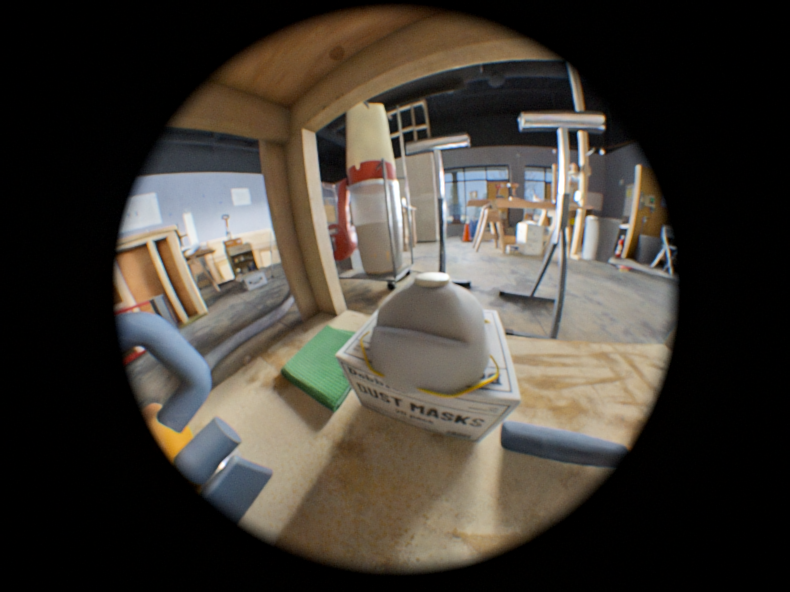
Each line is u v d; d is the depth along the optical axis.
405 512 0.061
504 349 0.110
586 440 0.054
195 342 0.533
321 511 0.057
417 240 4.065
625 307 0.393
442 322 0.094
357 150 0.713
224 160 2.229
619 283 0.630
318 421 0.147
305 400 0.174
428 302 0.104
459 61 0.088
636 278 0.624
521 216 4.049
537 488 0.050
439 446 0.116
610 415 0.064
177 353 0.052
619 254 1.421
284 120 0.193
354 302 0.917
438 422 0.114
